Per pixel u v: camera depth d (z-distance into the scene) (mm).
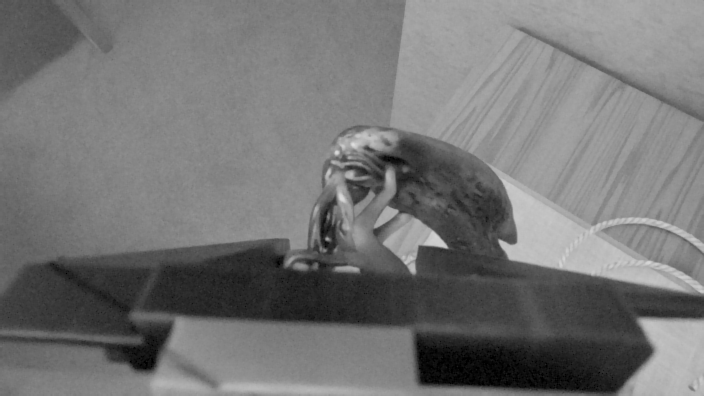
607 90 510
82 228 1018
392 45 1173
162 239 1001
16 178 1070
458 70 727
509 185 469
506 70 524
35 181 1065
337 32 1195
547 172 476
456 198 153
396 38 1181
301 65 1160
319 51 1174
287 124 1098
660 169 473
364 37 1186
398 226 158
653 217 454
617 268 433
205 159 1071
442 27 665
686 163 474
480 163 150
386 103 1110
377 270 130
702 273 432
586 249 441
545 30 553
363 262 130
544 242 445
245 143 1082
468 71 713
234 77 1154
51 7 1262
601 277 64
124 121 1117
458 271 91
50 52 1204
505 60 529
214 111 1119
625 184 468
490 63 529
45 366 911
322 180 140
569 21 521
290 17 1219
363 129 134
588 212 458
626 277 430
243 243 105
